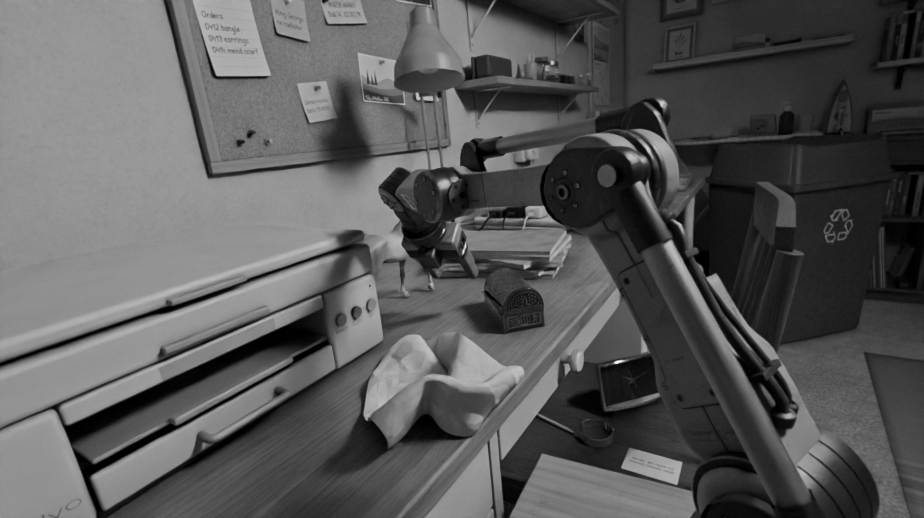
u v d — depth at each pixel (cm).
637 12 280.8
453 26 134.4
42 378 31.5
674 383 25.9
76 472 33.6
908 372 169.3
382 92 109.7
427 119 125.2
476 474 48.4
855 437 139.8
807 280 189.5
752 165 193.8
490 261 85.2
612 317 119.9
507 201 38.7
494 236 95.4
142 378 36.8
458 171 43.8
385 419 37.7
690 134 284.0
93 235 65.1
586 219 25.5
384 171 114.2
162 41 70.7
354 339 56.8
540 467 56.7
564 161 25.8
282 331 55.4
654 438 80.8
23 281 46.3
